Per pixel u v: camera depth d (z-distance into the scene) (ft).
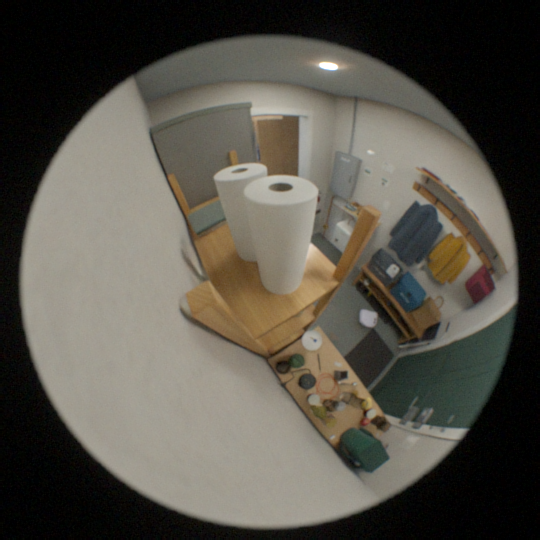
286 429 0.695
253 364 1.408
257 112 2.494
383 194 4.149
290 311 1.326
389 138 2.341
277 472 0.210
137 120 0.459
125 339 0.181
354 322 6.192
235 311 1.358
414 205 3.000
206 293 0.533
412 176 2.624
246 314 1.338
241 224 1.194
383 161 3.229
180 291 0.644
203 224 1.907
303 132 3.765
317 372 2.891
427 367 2.522
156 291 0.407
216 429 0.237
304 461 0.409
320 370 2.884
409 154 2.165
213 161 1.991
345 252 1.155
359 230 0.908
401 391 2.762
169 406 0.178
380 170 3.596
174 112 1.522
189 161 1.760
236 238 1.381
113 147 0.205
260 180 0.796
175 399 0.209
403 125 1.500
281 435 0.540
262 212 0.689
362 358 5.287
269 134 6.816
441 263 2.851
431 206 2.448
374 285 6.219
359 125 2.826
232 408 0.396
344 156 4.234
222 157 2.011
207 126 1.401
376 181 4.063
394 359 4.954
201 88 1.218
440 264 2.906
